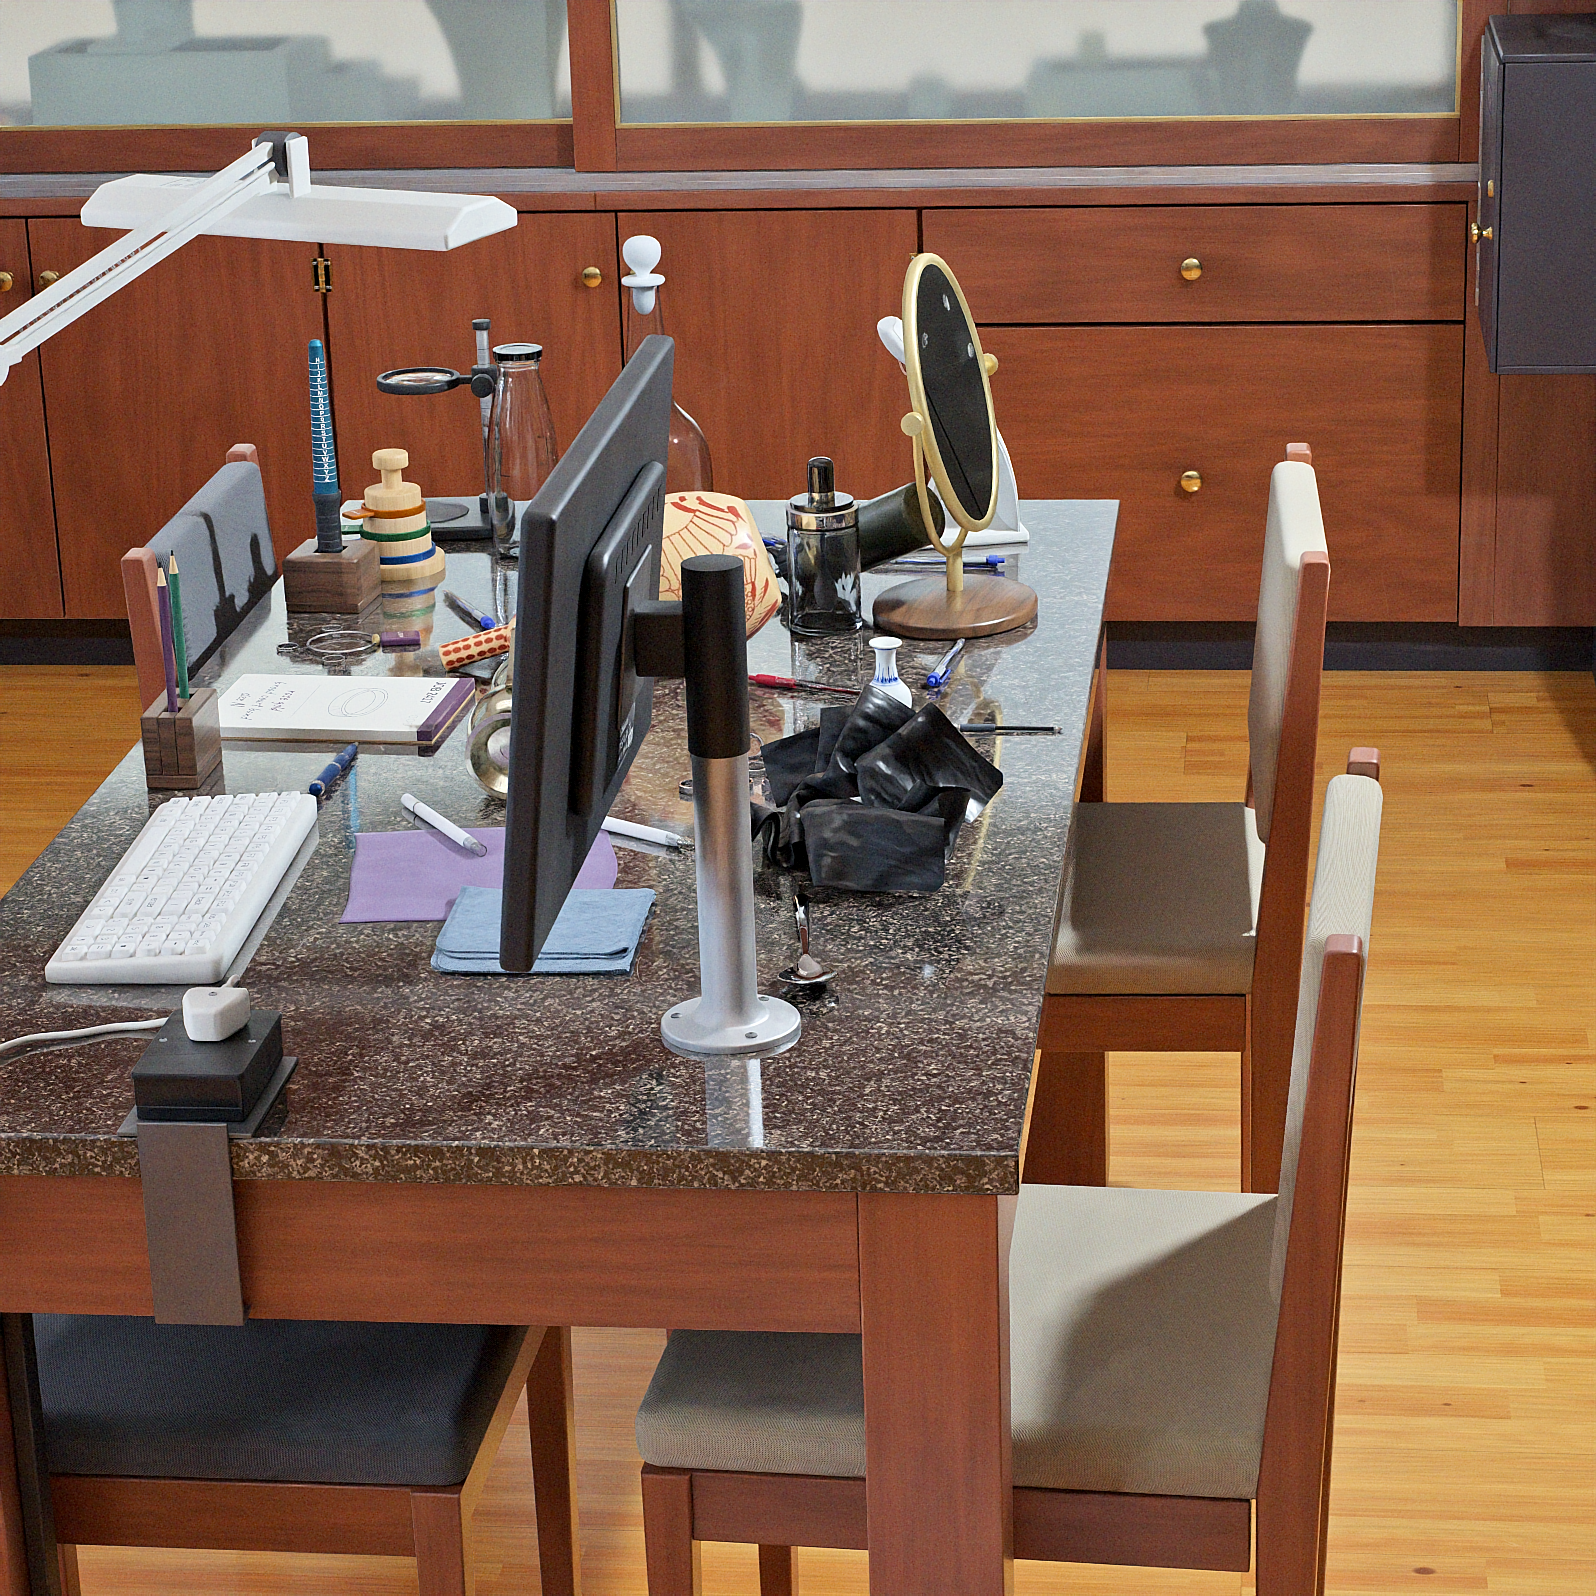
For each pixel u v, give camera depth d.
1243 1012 3.573
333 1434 2.753
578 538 2.436
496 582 3.770
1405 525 5.750
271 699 3.404
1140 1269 2.941
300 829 3.073
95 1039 2.717
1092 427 5.757
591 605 2.475
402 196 2.855
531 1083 2.620
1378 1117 4.358
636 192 5.711
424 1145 2.535
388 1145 2.538
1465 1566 3.446
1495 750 5.532
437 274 5.797
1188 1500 2.710
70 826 3.140
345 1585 3.478
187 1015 2.600
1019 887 2.940
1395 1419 3.702
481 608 3.688
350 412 5.883
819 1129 2.534
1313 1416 2.666
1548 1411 3.707
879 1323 2.555
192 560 3.657
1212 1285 2.912
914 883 2.930
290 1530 2.784
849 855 2.935
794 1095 2.587
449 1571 2.772
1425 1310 3.912
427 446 5.886
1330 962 2.556
